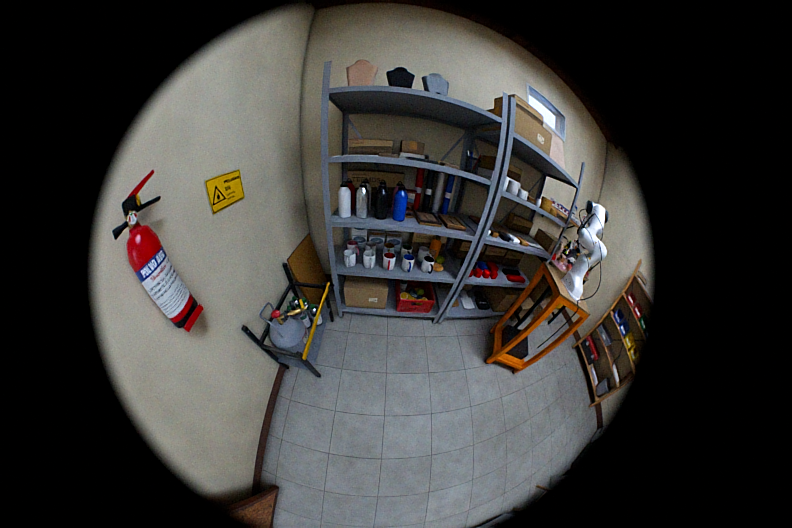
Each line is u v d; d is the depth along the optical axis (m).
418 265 1.150
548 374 0.745
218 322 0.447
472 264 0.939
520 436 0.409
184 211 0.253
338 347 1.185
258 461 0.331
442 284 1.542
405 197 0.786
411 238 1.240
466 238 0.830
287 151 0.758
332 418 0.751
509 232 0.977
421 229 0.830
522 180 0.831
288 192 0.913
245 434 0.377
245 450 0.304
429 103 0.489
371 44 0.292
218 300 0.458
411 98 0.470
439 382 0.961
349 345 1.206
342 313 1.447
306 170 1.021
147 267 0.107
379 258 1.194
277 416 0.684
